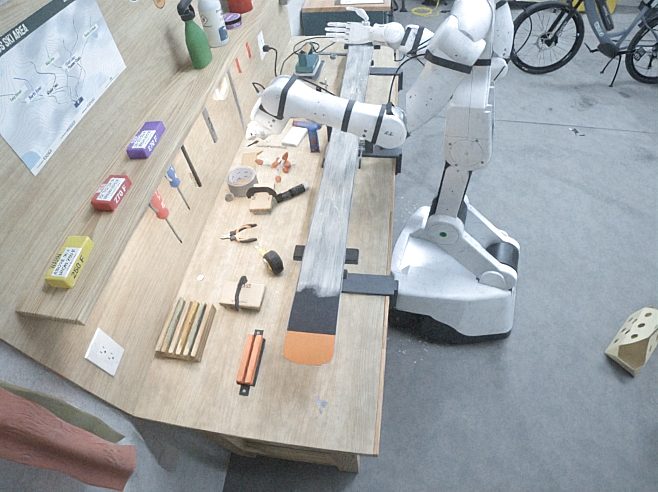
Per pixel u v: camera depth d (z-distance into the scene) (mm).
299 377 967
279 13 1908
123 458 709
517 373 1792
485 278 1644
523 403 1702
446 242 1597
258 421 906
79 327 742
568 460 1528
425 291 1683
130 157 796
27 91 576
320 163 1450
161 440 1098
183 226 1157
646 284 2008
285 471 1615
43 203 636
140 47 864
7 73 535
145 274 974
